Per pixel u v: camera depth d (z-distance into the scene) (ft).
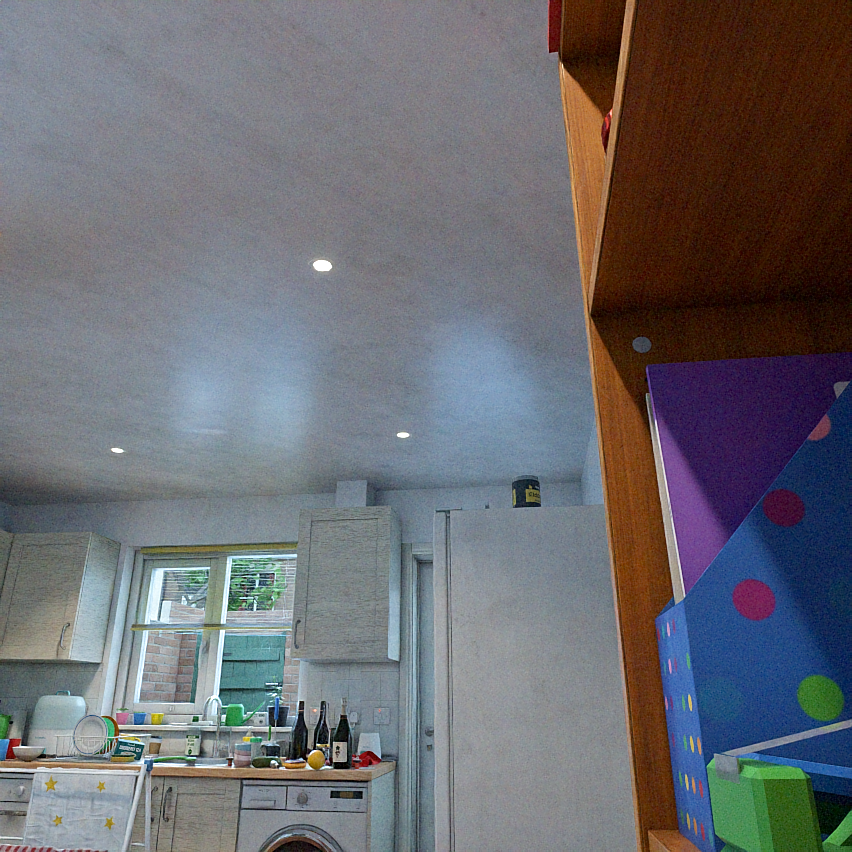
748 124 1.234
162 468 12.516
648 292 1.743
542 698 7.435
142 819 10.373
